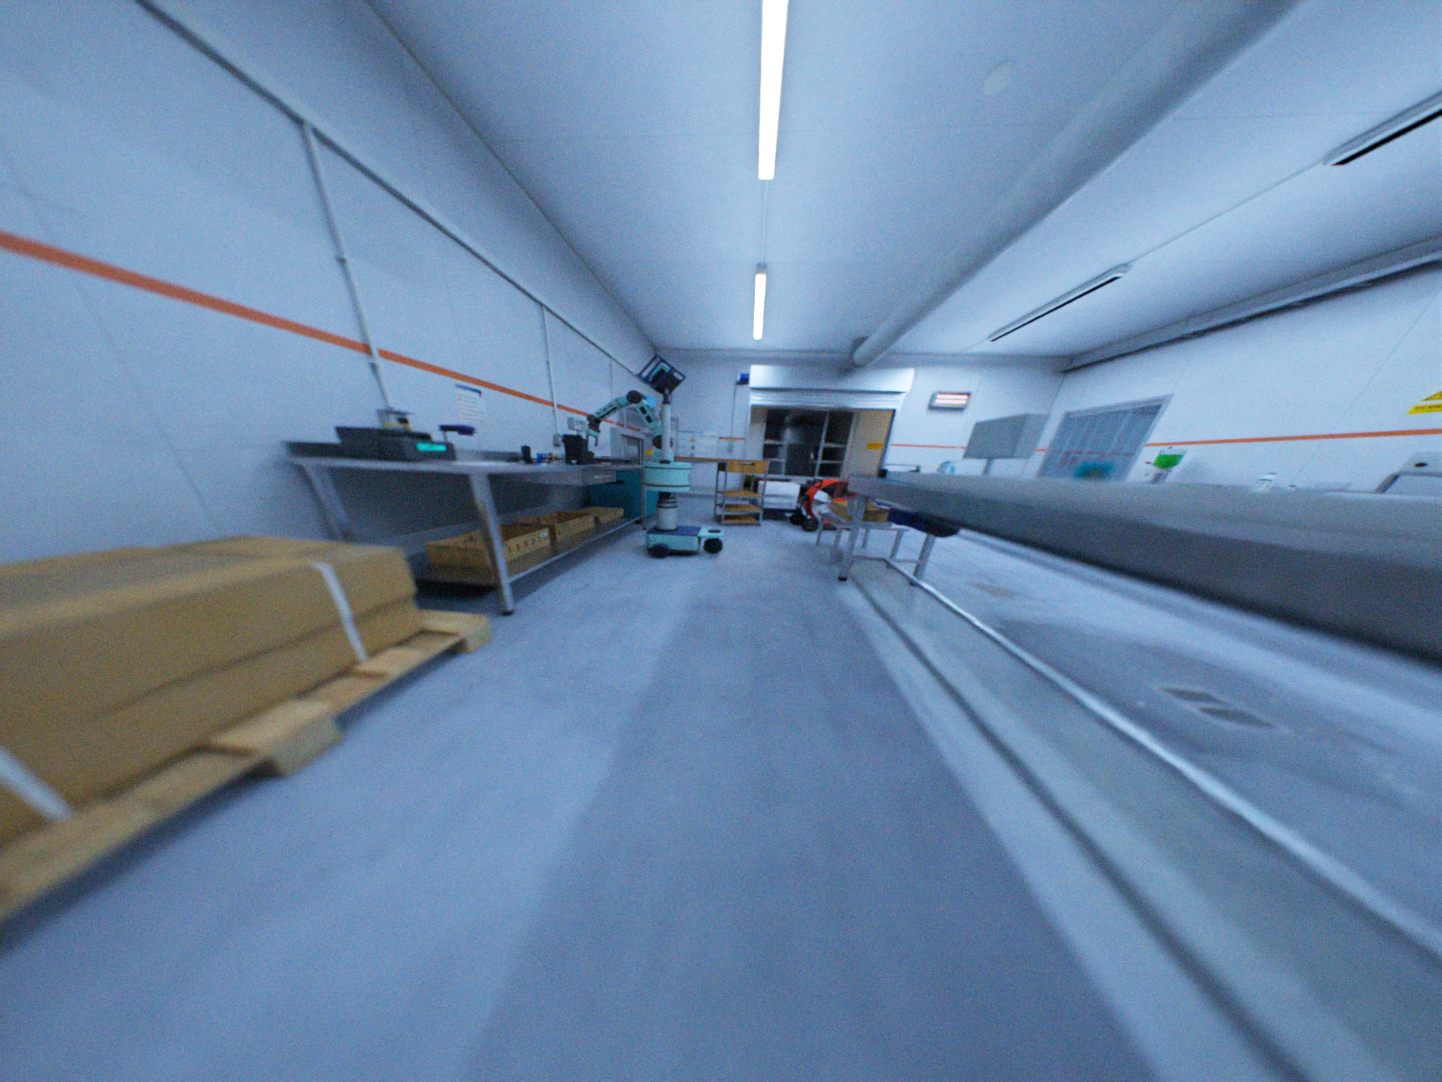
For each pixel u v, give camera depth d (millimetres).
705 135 1725
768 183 2002
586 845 567
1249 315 2902
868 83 1459
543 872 528
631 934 463
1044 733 862
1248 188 1887
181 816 583
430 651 947
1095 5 1187
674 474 2065
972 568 2336
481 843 563
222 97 968
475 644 1104
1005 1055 381
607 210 2281
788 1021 397
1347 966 464
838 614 1505
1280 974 454
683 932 468
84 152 786
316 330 1226
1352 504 344
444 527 1834
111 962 418
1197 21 1004
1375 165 1721
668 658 1112
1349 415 2421
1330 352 2532
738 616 1440
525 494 2481
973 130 1638
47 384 774
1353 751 849
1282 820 664
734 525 3536
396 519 1582
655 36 1331
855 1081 360
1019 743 826
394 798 629
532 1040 376
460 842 563
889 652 1211
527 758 724
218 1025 377
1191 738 868
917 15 1234
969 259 2113
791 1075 362
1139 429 4888
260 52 1028
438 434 1745
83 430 821
